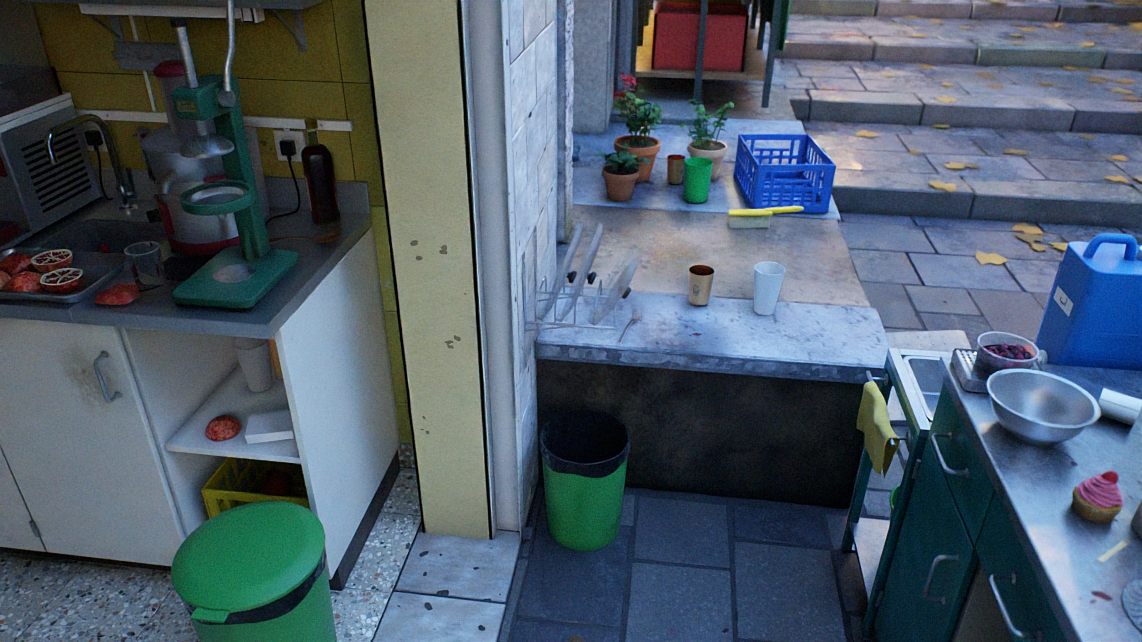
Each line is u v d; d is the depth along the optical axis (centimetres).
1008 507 125.4
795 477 245.5
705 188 322.2
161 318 169.6
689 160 325.3
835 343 230.7
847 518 245.2
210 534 173.7
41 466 201.0
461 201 184.0
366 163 213.0
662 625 210.5
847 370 222.1
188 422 203.5
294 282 183.4
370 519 237.8
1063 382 140.5
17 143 195.8
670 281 265.3
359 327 217.1
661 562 229.7
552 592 219.6
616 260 278.6
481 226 191.5
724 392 233.8
